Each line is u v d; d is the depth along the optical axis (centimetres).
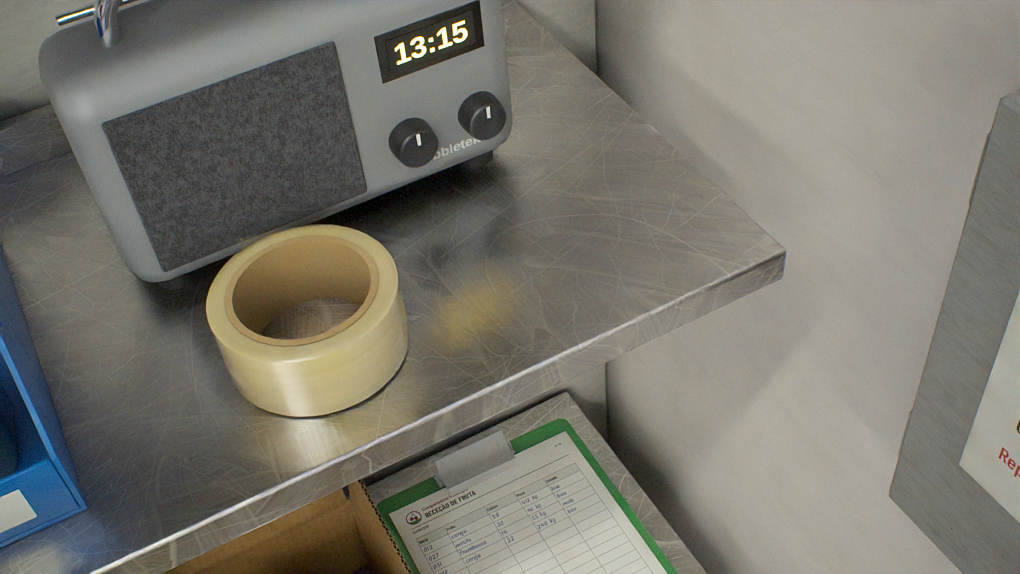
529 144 76.8
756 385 99.4
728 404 106.1
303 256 65.6
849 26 68.9
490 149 73.7
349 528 109.1
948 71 62.9
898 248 73.3
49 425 58.1
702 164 92.2
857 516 92.5
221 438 61.5
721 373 104.8
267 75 61.7
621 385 130.0
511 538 115.3
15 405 63.8
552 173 74.5
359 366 60.5
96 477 60.3
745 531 114.6
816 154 77.3
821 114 75.0
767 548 111.4
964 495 61.8
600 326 64.8
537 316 65.8
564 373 64.7
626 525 115.3
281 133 64.5
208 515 58.1
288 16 61.8
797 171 80.2
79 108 58.5
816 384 89.9
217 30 61.0
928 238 70.2
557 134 77.3
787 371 93.3
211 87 60.6
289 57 61.9
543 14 95.0
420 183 74.9
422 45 65.5
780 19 74.8
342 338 59.3
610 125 77.5
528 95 80.6
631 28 93.7
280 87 62.6
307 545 107.6
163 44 60.4
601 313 65.5
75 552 57.2
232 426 62.0
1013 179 49.0
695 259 67.9
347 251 64.5
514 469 121.1
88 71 59.2
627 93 99.1
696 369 109.5
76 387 64.9
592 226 70.7
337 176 68.4
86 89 58.6
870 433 85.6
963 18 60.3
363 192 70.1
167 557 58.0
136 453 61.2
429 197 73.8
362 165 69.0
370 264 62.9
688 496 125.0
